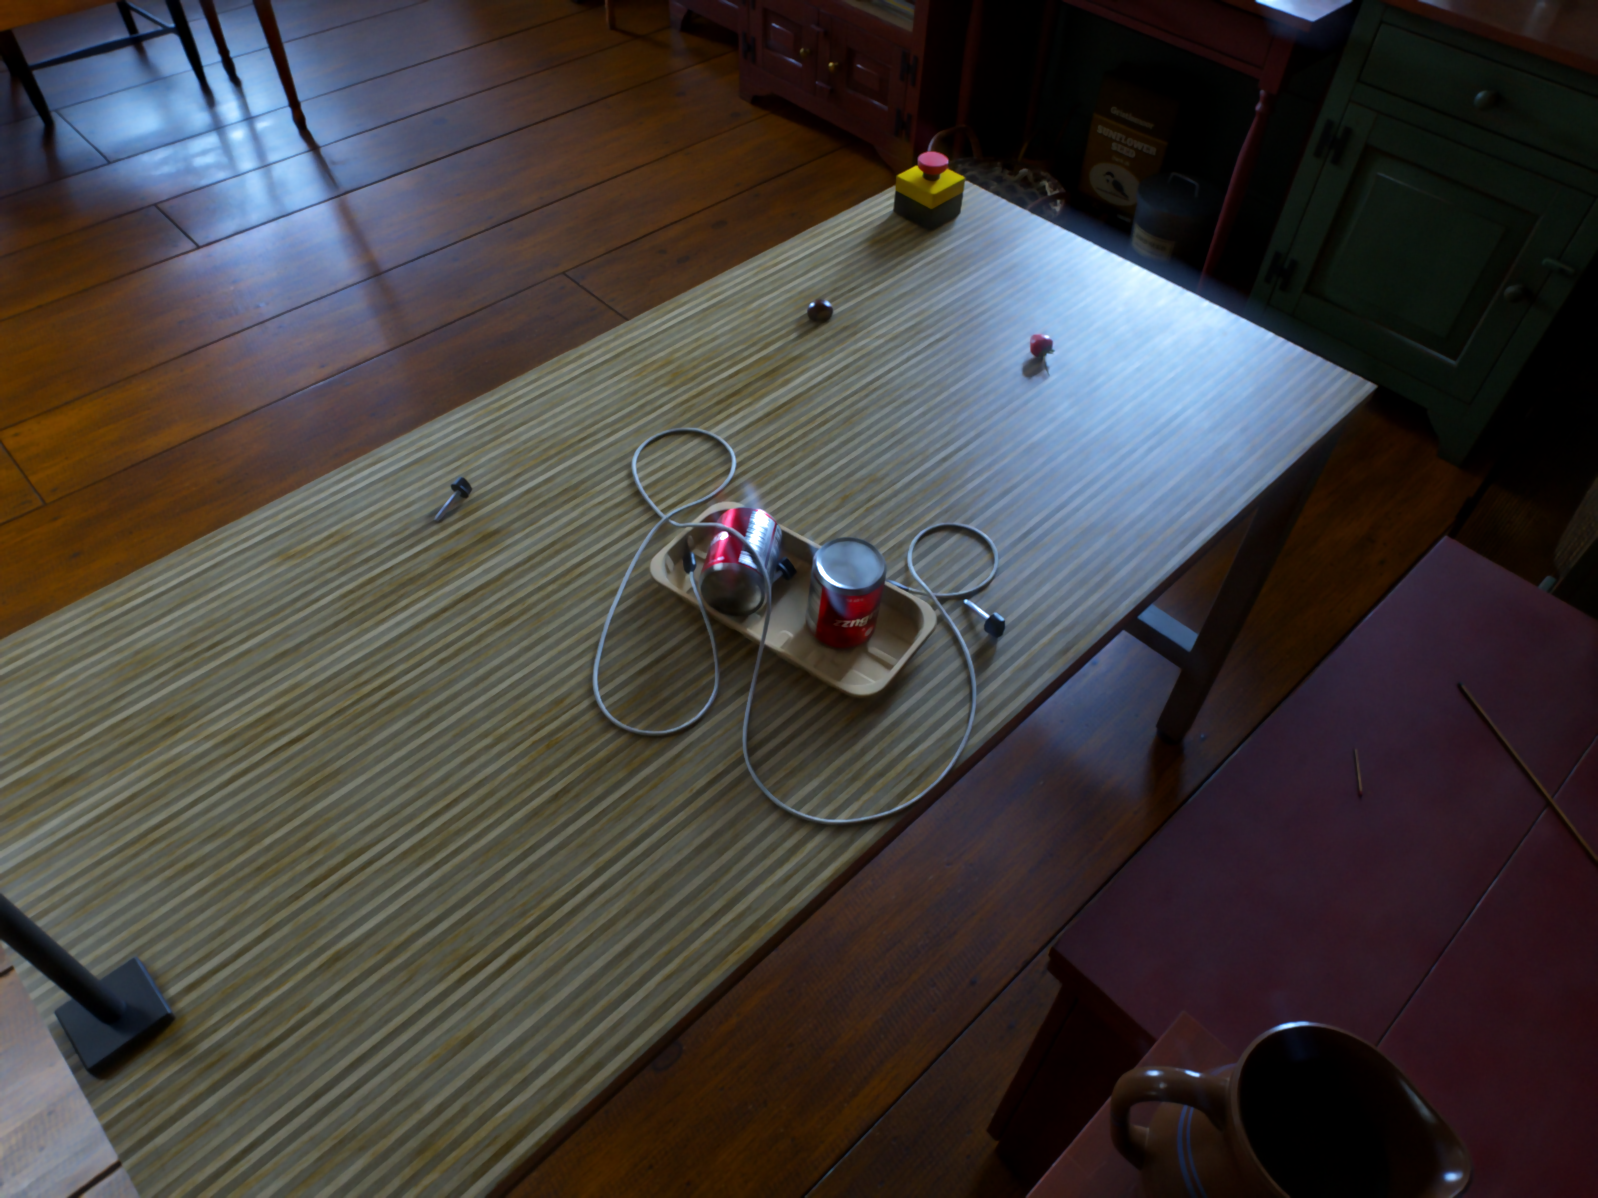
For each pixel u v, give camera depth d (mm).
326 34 3579
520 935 862
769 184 3047
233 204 2906
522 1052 805
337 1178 748
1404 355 2323
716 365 1330
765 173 3084
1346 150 2197
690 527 1122
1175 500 1199
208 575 1093
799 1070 1521
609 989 837
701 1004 839
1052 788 1823
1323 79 2555
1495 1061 960
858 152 3175
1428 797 1130
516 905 878
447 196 2960
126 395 2399
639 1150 1450
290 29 3595
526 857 905
